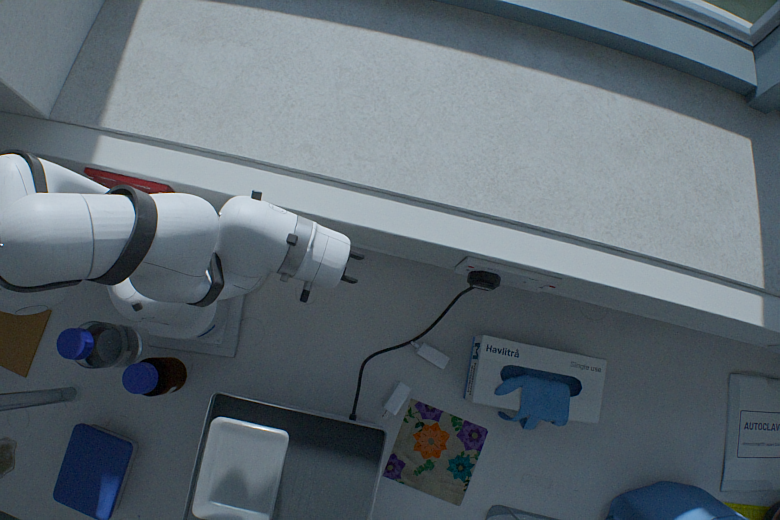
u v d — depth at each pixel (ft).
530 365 2.603
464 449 2.713
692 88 2.240
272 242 1.627
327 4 2.270
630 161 2.146
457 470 2.689
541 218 2.080
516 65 2.227
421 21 2.262
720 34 2.187
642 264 2.068
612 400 2.784
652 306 2.199
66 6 2.008
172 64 2.189
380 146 2.128
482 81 2.204
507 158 2.131
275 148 2.115
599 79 2.227
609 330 2.865
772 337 2.166
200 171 2.104
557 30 2.252
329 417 2.312
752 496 2.672
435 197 2.087
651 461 2.716
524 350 2.618
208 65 2.191
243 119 2.139
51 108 2.136
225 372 2.769
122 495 2.597
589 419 2.554
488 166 2.121
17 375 2.729
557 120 2.175
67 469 2.471
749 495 2.674
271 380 2.766
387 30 2.246
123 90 2.159
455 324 2.852
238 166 2.112
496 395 2.570
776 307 2.045
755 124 2.216
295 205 2.083
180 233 1.361
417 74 2.202
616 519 2.619
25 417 2.682
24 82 1.907
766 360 2.847
